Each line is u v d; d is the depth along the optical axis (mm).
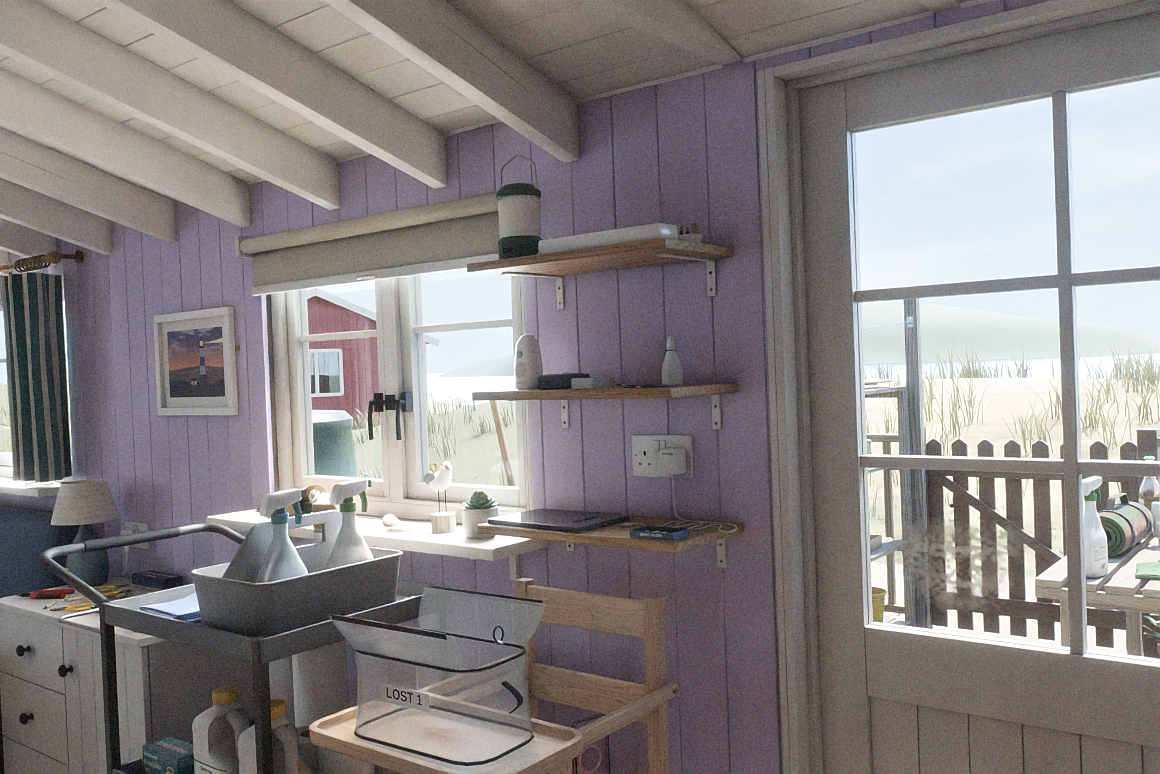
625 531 1876
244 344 2922
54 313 3511
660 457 1984
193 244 3070
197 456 3100
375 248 2524
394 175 2497
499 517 2047
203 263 3039
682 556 2013
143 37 2128
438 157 2365
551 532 1908
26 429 3452
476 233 2306
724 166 1921
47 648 2902
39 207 3194
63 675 2785
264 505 1897
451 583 2425
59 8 2053
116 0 1759
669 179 1999
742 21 1767
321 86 2101
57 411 3475
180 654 2654
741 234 1903
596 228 2116
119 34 2127
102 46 2143
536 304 2227
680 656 2024
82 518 3191
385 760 1550
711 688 1982
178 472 3171
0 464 4097
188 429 3126
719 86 1921
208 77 2265
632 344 2069
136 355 3304
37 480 3420
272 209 2816
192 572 1956
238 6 1949
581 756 1815
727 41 1835
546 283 2206
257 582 1892
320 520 2065
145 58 2217
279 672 2286
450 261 2350
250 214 2880
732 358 1925
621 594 2110
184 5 1859
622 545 1806
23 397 3446
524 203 2007
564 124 2099
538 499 2243
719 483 1956
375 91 2217
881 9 1679
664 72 1973
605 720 1665
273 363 2888
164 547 3238
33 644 2958
